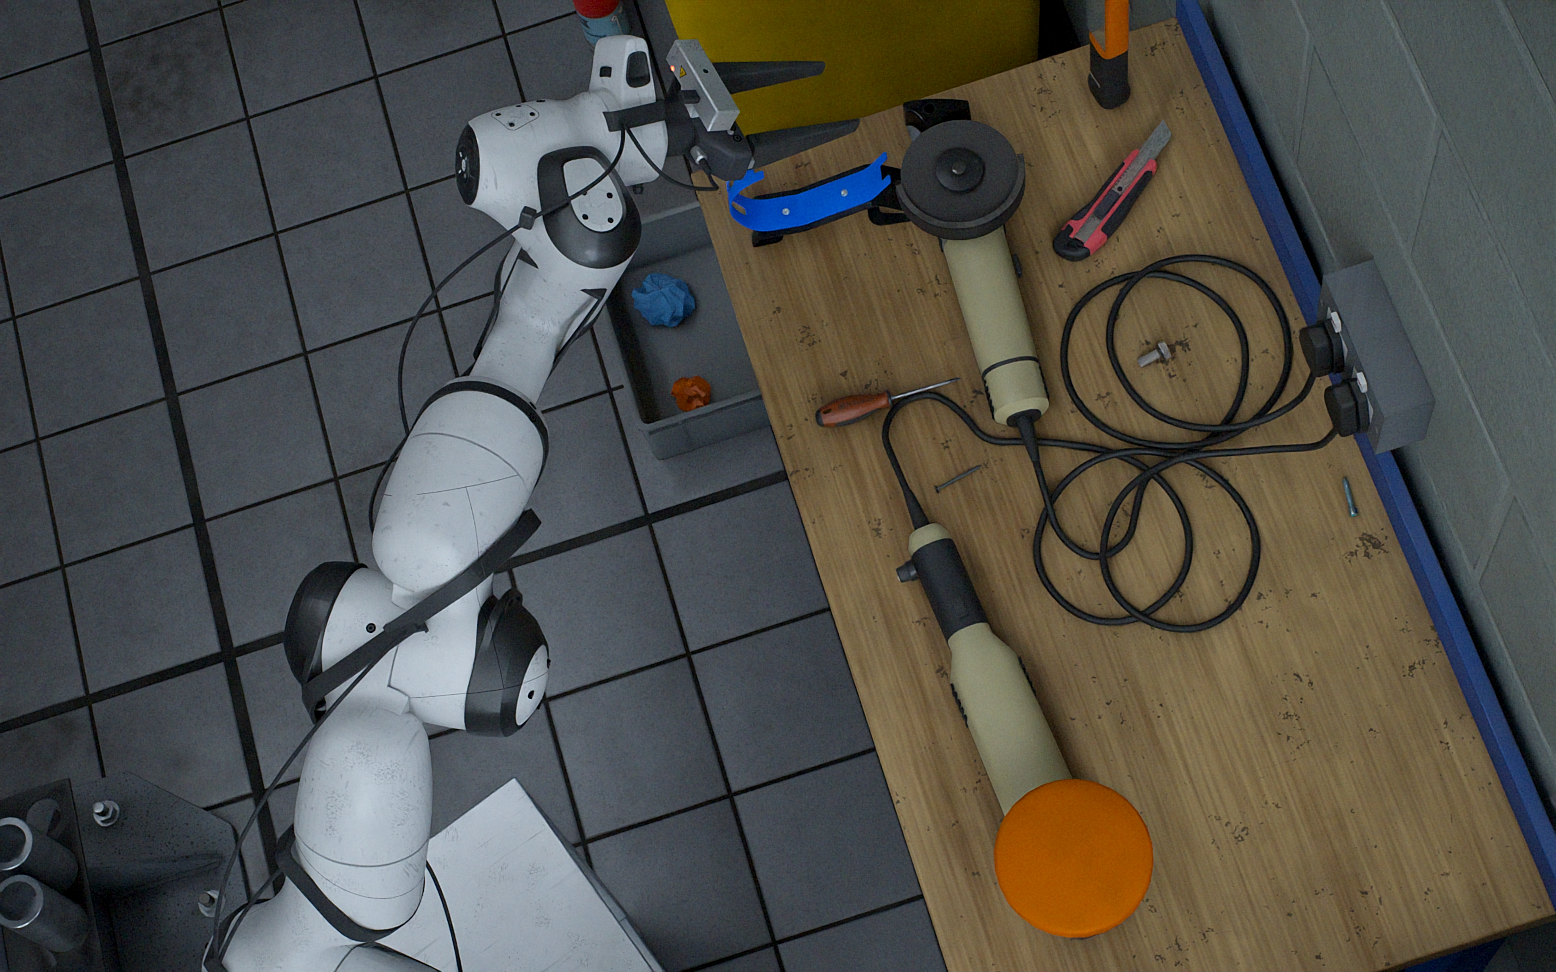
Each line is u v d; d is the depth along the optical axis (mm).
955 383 2497
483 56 3670
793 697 3260
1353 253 2336
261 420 3498
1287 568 2387
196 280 3592
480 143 2171
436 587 2017
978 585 2418
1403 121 2044
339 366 3514
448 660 2026
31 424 3540
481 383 2069
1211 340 2480
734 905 3171
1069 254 2515
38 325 3596
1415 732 2315
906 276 2546
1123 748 2343
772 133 2301
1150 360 2470
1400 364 2230
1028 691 2314
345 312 3544
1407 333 2238
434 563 2000
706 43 3109
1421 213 2078
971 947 2293
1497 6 1737
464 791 3268
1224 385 2461
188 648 3387
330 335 3534
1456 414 2165
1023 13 3266
